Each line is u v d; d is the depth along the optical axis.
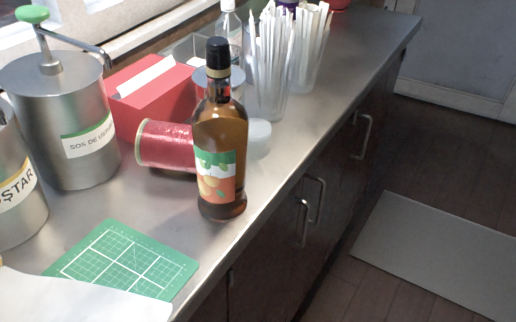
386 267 1.761
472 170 2.225
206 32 1.163
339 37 1.237
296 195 0.961
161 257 0.655
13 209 0.636
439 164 2.254
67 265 0.643
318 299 1.653
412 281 1.716
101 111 0.713
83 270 0.636
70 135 0.690
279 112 0.920
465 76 2.502
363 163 1.536
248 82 1.043
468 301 1.660
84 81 0.670
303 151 0.854
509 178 2.185
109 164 0.770
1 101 0.623
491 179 2.177
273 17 0.786
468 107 2.569
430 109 2.632
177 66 0.910
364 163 1.553
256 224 0.726
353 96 1.008
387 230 1.906
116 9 0.966
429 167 2.236
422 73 2.609
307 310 1.618
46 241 0.678
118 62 1.001
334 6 1.349
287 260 1.097
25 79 0.668
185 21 1.154
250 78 1.033
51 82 0.664
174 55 1.081
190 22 1.173
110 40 0.966
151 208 0.733
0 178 0.600
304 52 0.957
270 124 0.920
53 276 0.629
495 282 1.726
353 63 1.125
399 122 2.529
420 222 1.945
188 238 0.686
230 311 0.850
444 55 2.495
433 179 2.169
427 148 2.352
